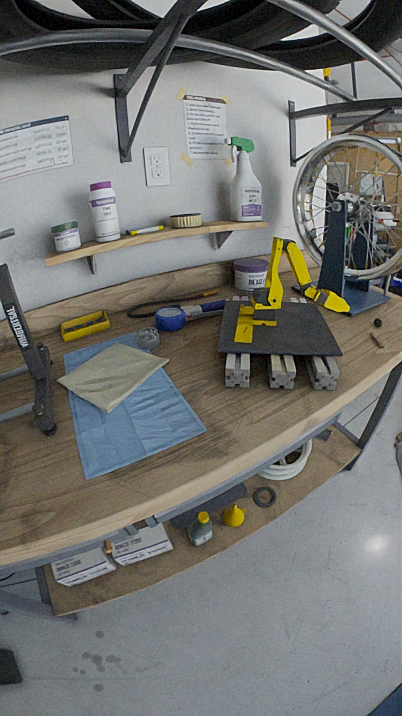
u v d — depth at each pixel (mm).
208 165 671
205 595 757
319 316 556
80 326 677
